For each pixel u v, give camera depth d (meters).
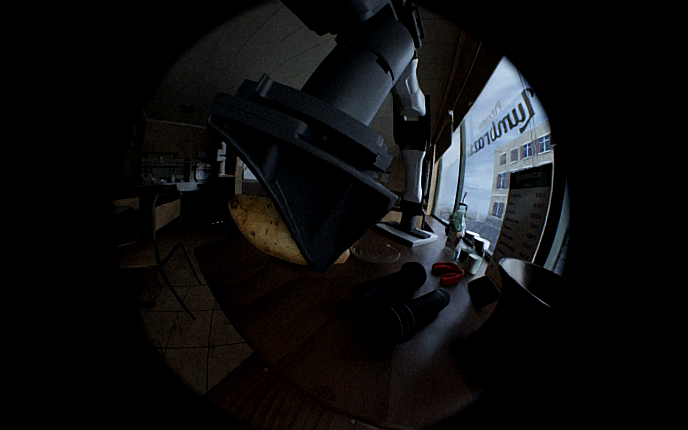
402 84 0.130
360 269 0.246
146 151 0.875
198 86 0.768
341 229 0.083
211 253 0.200
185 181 1.835
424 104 0.193
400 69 0.057
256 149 0.057
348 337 0.109
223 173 1.653
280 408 0.098
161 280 0.524
